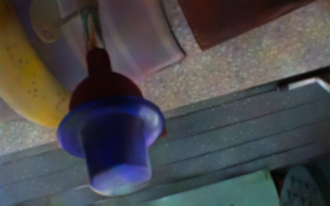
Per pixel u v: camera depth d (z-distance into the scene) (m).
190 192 2.557
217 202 2.452
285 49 0.418
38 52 0.364
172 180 2.450
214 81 0.432
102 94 0.167
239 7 0.295
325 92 2.140
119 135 0.161
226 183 2.550
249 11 0.294
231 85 0.441
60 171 2.198
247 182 2.533
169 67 0.407
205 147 2.280
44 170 2.169
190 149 2.267
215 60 0.411
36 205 2.390
